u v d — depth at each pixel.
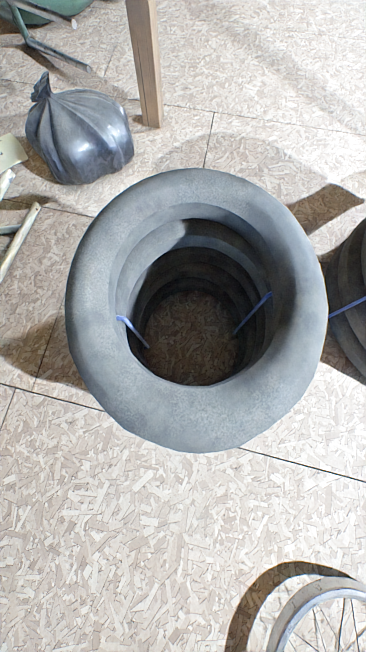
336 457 0.597
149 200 0.371
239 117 0.937
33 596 0.529
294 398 0.291
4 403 0.646
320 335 0.309
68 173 0.782
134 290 0.504
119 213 0.361
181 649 0.500
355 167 0.857
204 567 0.539
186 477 0.590
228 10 1.140
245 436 0.281
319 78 0.994
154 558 0.545
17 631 0.513
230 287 0.590
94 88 0.998
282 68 1.015
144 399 0.284
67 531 0.562
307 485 0.581
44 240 0.791
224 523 0.562
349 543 0.547
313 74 1.001
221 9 1.143
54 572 0.540
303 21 1.106
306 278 0.324
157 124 0.912
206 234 0.460
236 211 0.375
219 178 0.374
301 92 0.972
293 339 0.303
